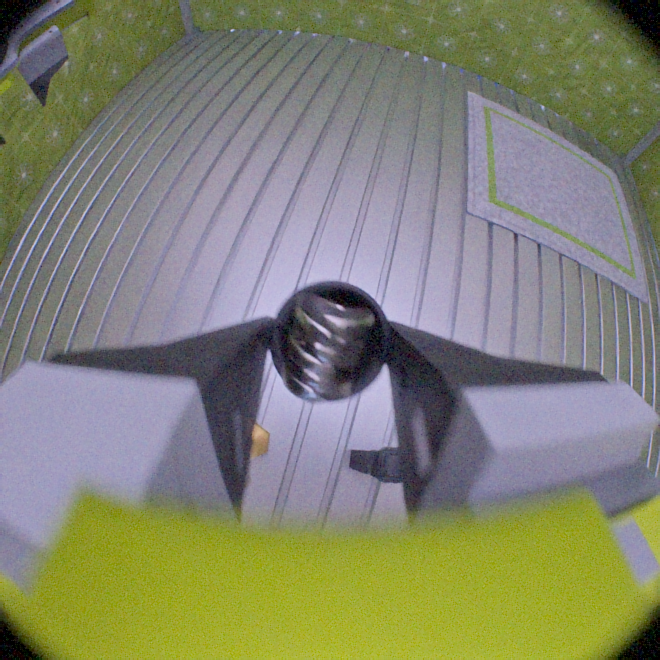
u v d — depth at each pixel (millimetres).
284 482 323
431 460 50
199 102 459
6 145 276
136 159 416
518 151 469
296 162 422
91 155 424
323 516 315
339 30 539
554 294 393
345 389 83
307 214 397
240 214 393
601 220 447
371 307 89
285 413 332
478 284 387
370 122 457
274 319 91
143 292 358
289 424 329
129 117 448
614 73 349
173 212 390
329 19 512
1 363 313
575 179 470
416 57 548
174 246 376
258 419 339
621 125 461
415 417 62
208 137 432
